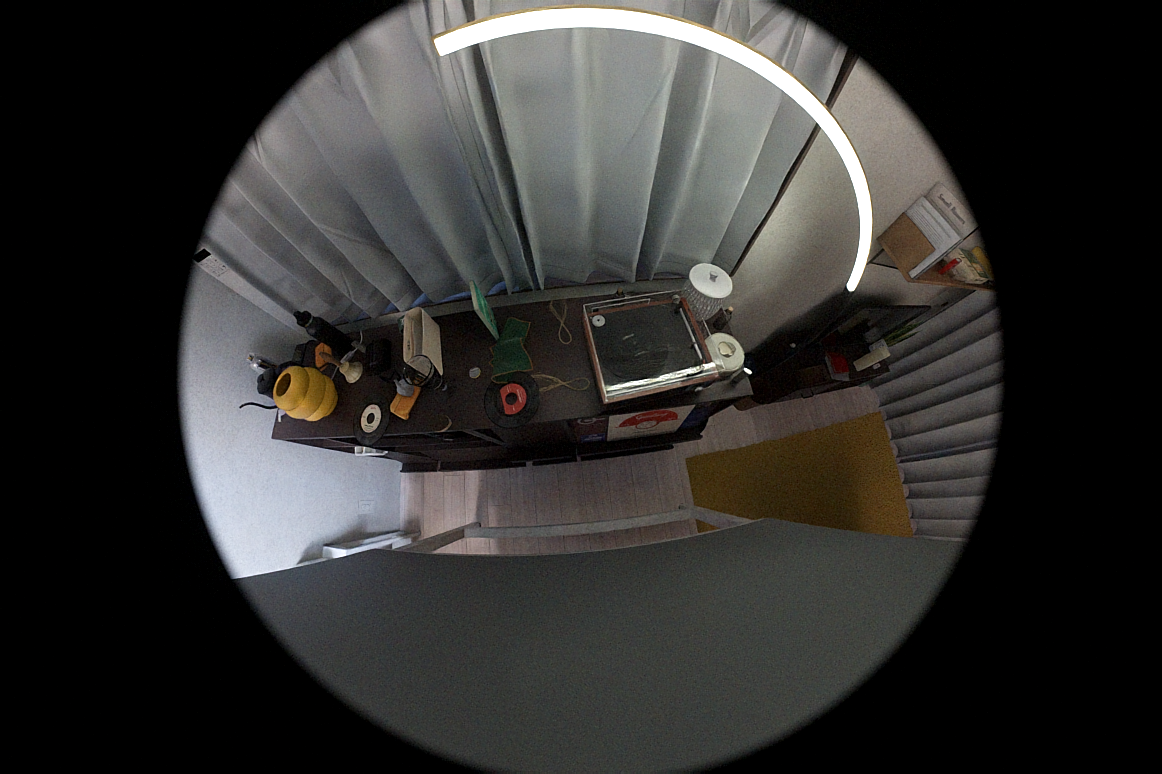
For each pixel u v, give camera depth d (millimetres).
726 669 171
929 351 1175
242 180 293
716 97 394
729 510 1374
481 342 814
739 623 241
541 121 428
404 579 439
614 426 958
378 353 763
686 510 1198
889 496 1301
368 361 751
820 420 1576
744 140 446
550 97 381
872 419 1537
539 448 1103
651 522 1181
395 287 749
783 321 1315
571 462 1489
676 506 1404
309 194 401
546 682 186
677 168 527
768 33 255
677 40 274
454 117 363
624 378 662
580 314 852
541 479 1471
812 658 147
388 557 573
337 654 170
